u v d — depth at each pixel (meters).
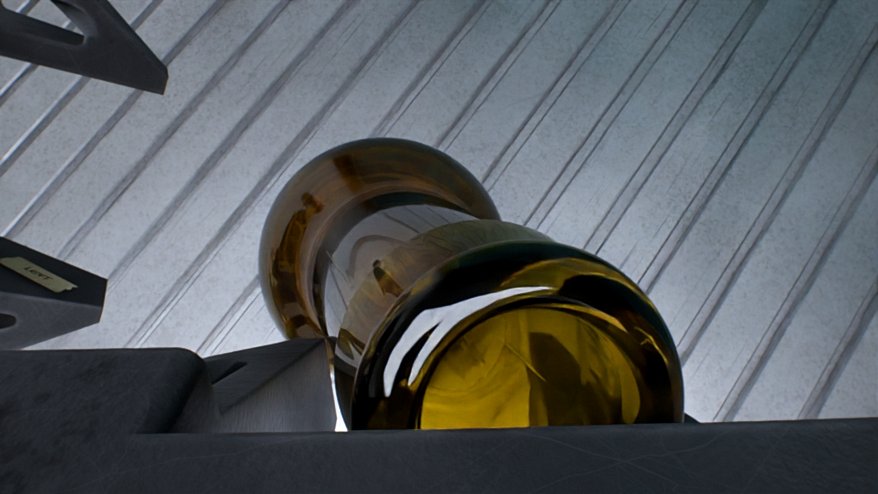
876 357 0.427
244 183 0.476
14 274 0.142
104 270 0.462
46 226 0.473
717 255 0.449
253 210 0.470
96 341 0.449
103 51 0.120
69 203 0.477
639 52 0.492
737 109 0.477
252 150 0.482
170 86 0.499
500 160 0.486
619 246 0.453
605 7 0.503
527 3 0.506
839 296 0.438
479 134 0.479
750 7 0.512
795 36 0.491
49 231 0.472
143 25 0.514
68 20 0.519
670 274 0.446
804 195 0.457
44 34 0.116
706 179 0.464
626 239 0.454
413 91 0.503
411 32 0.503
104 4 0.123
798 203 0.456
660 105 0.480
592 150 0.473
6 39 0.107
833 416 0.418
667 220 0.456
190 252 0.463
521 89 0.487
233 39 0.508
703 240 0.452
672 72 0.486
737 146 0.482
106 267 0.463
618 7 0.516
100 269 0.463
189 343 0.446
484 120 0.482
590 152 0.473
